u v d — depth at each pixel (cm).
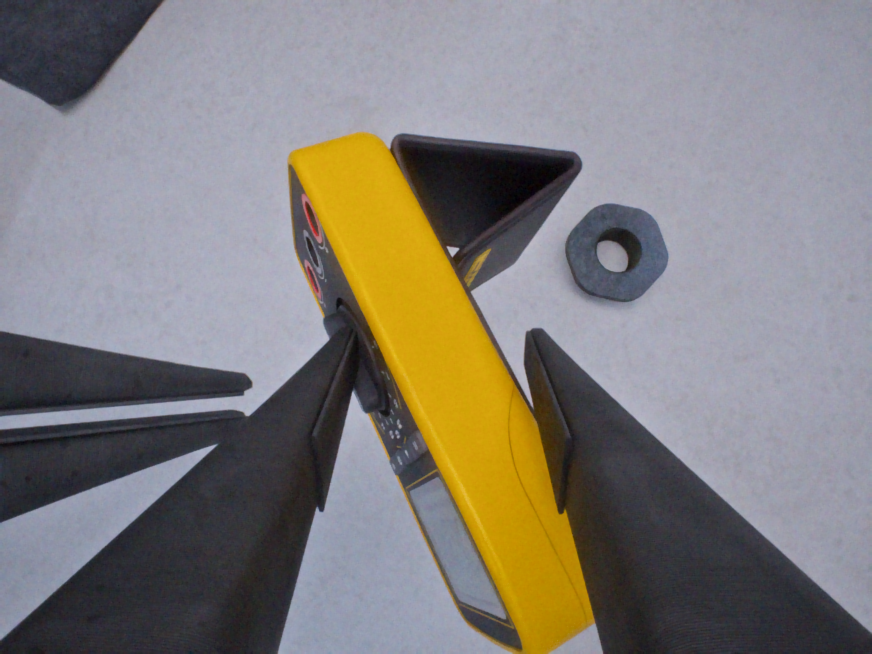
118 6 37.1
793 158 35.4
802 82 35.8
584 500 9.2
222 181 37.5
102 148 38.3
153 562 7.2
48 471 10.4
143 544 7.5
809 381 33.9
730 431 33.9
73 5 36.2
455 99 37.1
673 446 34.0
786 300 34.5
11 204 38.3
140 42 39.0
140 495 35.6
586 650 33.1
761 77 36.0
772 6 36.5
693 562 7.2
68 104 38.8
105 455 11.1
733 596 6.7
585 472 9.4
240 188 37.4
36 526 35.8
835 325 34.1
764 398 34.0
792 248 34.8
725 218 35.2
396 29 37.9
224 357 36.2
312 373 12.5
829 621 6.3
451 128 36.9
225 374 12.7
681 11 36.8
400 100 37.3
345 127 37.4
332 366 13.0
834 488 33.2
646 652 6.5
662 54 36.6
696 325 34.7
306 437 10.3
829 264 34.5
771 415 33.8
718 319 34.6
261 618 7.4
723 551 7.4
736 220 35.2
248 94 38.1
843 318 34.2
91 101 38.7
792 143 35.5
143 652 6.0
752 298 34.6
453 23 37.7
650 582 7.0
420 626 33.8
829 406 33.7
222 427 12.6
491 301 35.6
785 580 6.9
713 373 34.3
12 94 39.2
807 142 35.4
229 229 37.1
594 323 35.1
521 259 35.7
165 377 11.9
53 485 10.5
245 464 9.3
